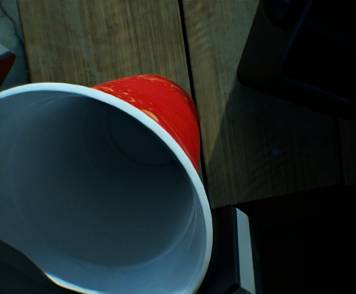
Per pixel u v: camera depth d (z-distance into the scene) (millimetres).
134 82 159
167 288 126
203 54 377
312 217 886
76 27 355
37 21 349
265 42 310
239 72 372
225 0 377
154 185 200
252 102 390
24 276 67
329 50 387
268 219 868
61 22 353
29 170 152
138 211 181
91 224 168
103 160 204
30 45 350
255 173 396
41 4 349
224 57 381
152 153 219
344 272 1008
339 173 413
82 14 355
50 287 69
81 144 190
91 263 150
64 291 70
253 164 395
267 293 882
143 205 186
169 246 142
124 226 171
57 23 352
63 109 157
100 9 358
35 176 156
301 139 402
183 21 376
